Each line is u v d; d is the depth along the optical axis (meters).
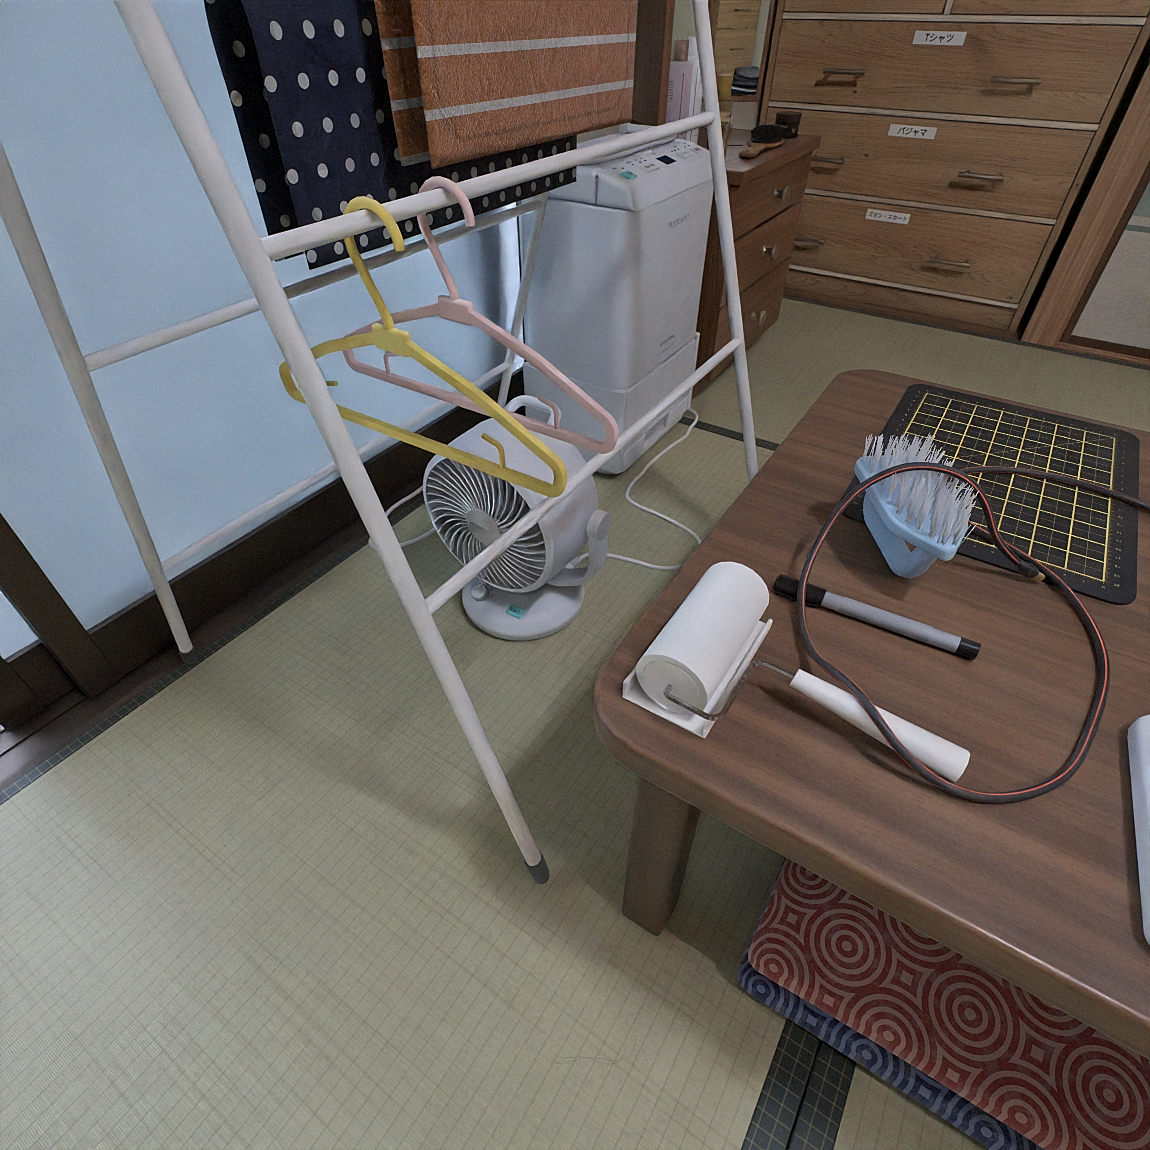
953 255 1.725
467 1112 0.539
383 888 0.673
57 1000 0.599
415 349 0.457
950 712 0.410
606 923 0.648
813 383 1.530
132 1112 0.539
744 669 0.430
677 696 0.396
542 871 0.655
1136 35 1.347
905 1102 0.543
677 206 1.014
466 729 0.548
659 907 0.593
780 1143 0.524
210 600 0.940
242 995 0.602
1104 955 0.307
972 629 0.463
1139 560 0.519
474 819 0.729
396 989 0.605
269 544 0.991
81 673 0.819
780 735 0.398
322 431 0.409
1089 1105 0.460
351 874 0.684
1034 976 0.309
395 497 1.183
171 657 0.901
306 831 0.719
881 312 1.864
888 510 0.469
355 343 0.487
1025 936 0.313
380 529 0.447
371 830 0.720
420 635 0.495
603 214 0.934
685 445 1.324
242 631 0.943
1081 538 0.536
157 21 0.307
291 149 0.518
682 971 0.616
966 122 1.565
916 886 0.331
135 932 0.642
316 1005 0.596
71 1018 0.589
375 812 0.735
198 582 0.913
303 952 0.629
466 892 0.670
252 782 0.763
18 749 0.792
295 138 0.517
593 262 0.985
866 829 0.353
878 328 1.776
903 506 0.461
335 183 0.559
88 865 0.691
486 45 0.552
